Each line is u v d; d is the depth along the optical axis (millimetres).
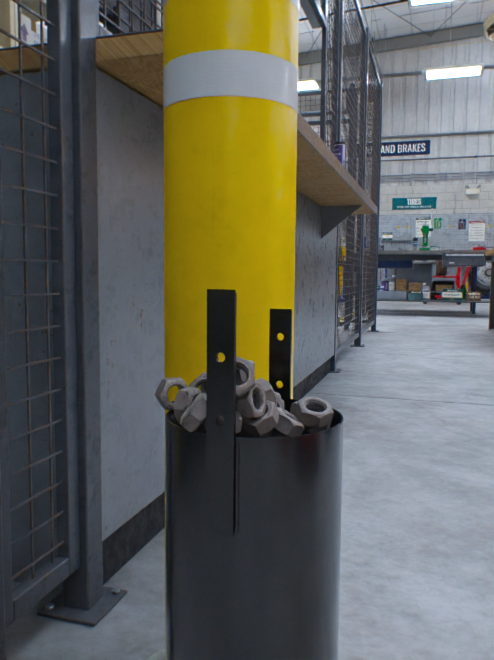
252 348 708
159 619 994
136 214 1131
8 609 832
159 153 1216
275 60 692
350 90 5926
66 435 954
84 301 964
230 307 430
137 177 1130
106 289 1037
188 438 462
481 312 9302
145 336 1185
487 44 14672
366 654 907
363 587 1101
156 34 940
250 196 691
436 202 15314
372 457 1884
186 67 690
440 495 1564
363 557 1218
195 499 461
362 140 4609
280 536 450
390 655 905
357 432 2180
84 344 969
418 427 2259
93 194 978
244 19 672
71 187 941
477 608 1035
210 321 437
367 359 4055
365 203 2887
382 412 2500
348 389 2993
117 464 1095
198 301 706
